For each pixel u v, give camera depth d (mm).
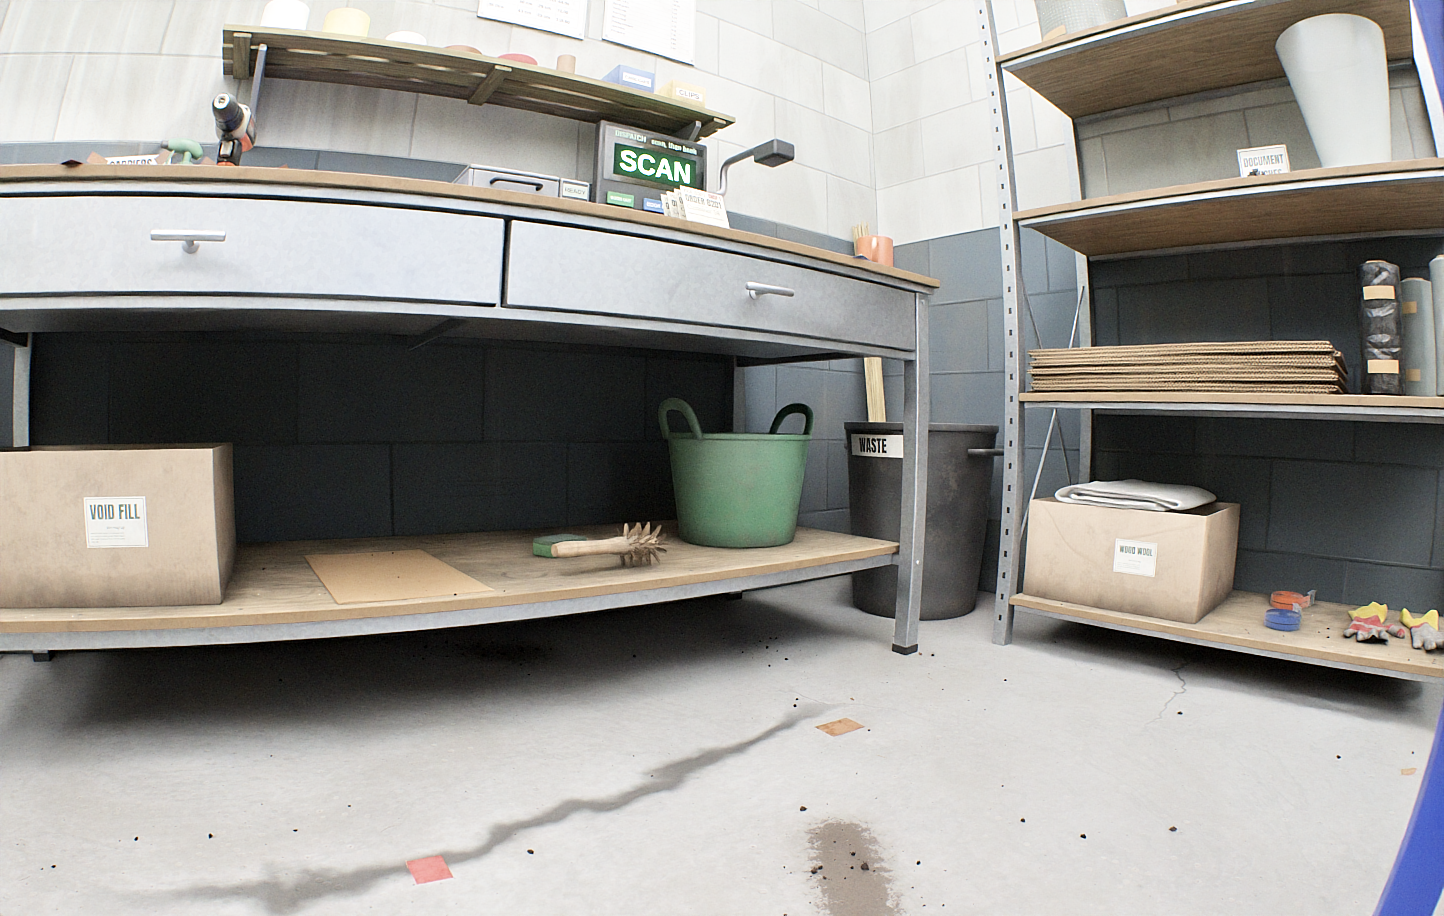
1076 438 1811
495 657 1441
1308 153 1164
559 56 1569
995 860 687
